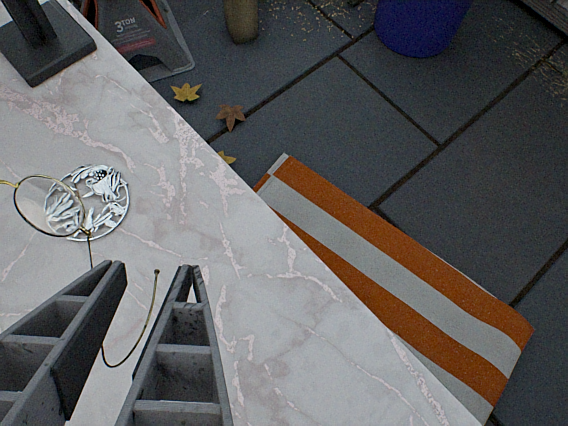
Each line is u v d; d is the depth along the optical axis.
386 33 1.443
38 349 0.092
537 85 1.459
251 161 1.294
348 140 1.338
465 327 1.117
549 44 1.532
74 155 0.329
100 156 0.329
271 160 1.299
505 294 1.185
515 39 1.531
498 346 1.075
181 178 0.326
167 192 0.321
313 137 1.335
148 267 0.300
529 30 1.551
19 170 0.322
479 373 1.052
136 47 1.299
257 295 0.297
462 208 1.275
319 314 0.295
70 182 0.320
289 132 1.337
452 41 1.510
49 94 0.347
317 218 1.215
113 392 0.270
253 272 0.303
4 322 0.282
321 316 0.294
